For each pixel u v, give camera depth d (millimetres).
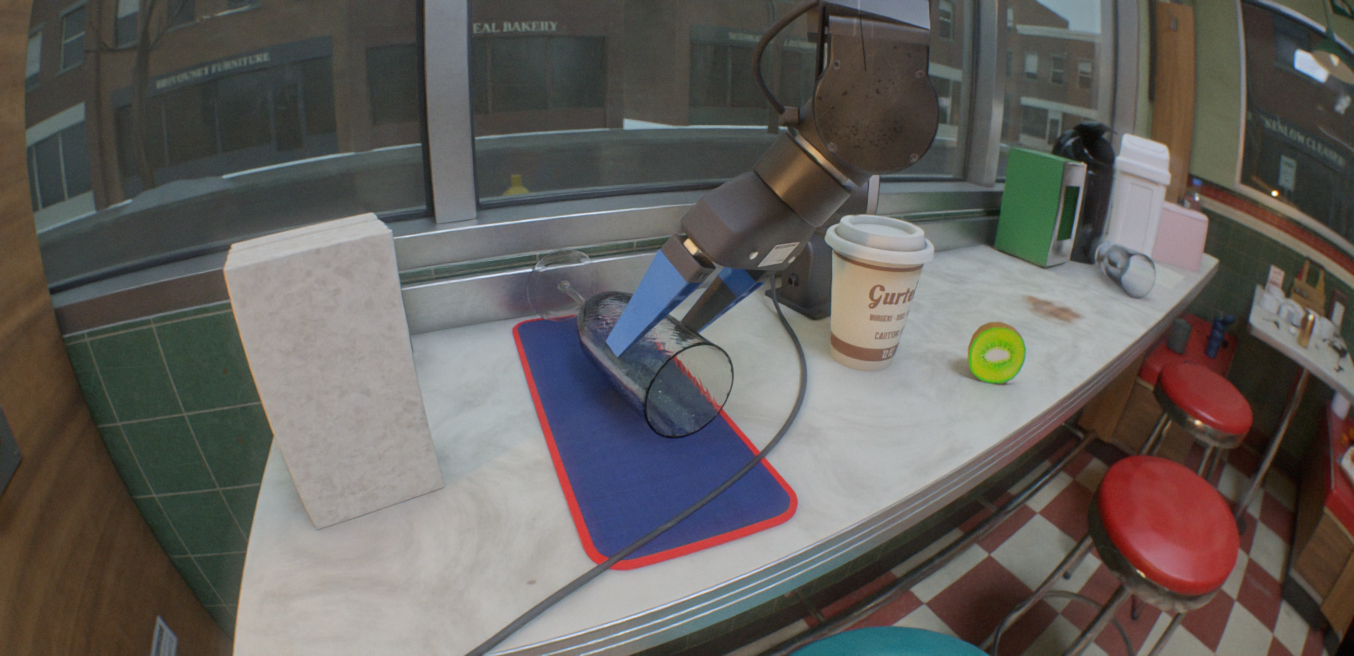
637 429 365
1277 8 699
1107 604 521
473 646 204
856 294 417
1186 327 1291
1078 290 639
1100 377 428
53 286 355
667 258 304
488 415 381
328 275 228
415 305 491
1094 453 1545
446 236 504
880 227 437
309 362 233
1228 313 1474
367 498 274
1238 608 654
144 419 403
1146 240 734
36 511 211
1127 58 1046
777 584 265
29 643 112
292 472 240
